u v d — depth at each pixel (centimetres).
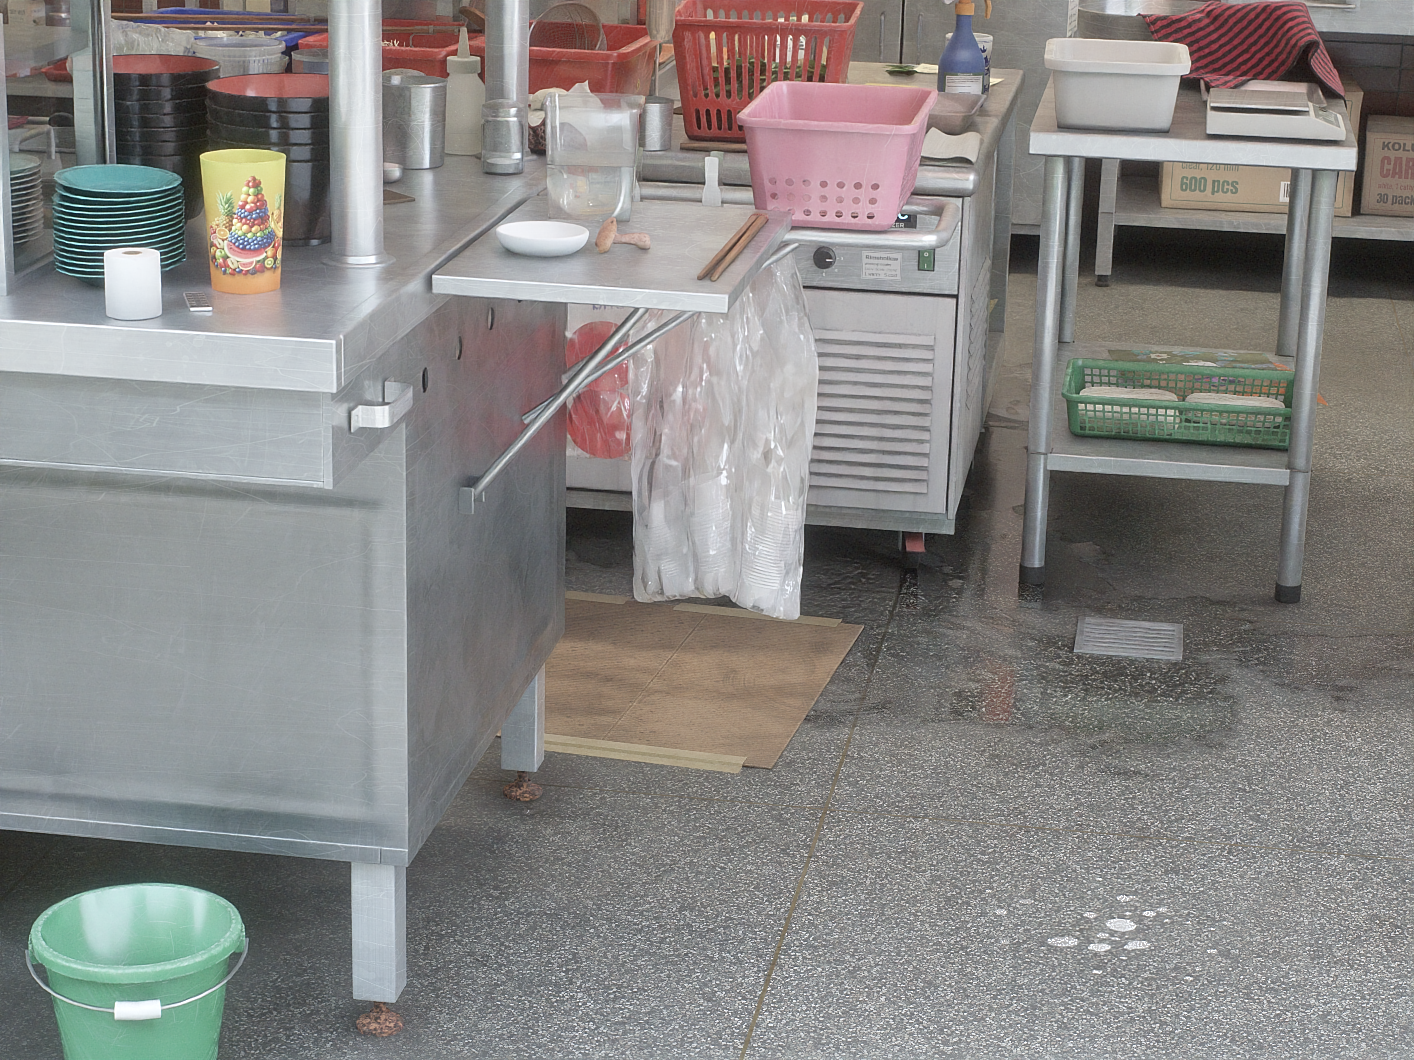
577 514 496.0
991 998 320.4
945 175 442.4
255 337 253.2
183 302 266.7
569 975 323.3
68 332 256.0
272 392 256.9
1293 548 455.7
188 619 295.3
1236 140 437.2
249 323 259.1
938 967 327.6
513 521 337.8
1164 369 487.2
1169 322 652.9
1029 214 693.2
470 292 281.1
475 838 359.9
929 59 686.5
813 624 441.3
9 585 297.4
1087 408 471.3
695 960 327.8
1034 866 355.8
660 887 347.0
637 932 334.6
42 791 303.9
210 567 293.2
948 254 446.6
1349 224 676.7
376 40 278.7
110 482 292.2
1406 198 686.4
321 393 256.2
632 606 447.7
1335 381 602.6
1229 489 521.3
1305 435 450.2
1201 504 511.5
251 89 298.2
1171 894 348.7
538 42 496.0
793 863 354.9
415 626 294.4
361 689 294.1
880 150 318.4
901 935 335.6
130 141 292.7
